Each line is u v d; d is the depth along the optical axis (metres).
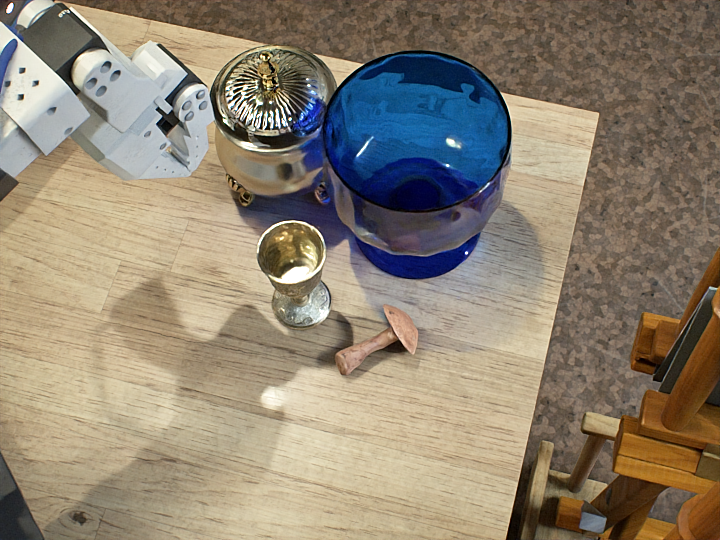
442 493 0.756
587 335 1.783
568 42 2.011
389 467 0.764
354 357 0.779
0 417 0.787
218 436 0.777
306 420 0.780
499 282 0.818
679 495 1.676
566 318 1.796
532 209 0.841
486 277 0.820
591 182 1.895
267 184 0.796
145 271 0.830
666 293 1.809
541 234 0.833
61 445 0.777
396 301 0.814
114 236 0.842
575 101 1.961
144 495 0.761
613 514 1.282
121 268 0.831
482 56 2.004
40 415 0.787
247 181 0.800
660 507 1.670
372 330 0.805
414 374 0.791
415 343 0.782
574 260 1.837
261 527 0.750
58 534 0.752
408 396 0.785
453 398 0.783
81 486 0.765
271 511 0.755
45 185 0.862
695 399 0.874
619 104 1.955
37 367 0.801
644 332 1.012
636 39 2.010
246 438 0.776
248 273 0.826
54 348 0.807
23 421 0.785
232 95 0.767
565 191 0.847
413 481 0.760
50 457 0.774
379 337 0.784
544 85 1.976
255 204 0.850
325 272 0.825
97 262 0.834
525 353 0.795
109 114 0.572
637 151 1.916
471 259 0.826
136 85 0.573
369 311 0.811
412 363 0.794
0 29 0.546
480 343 0.799
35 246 0.841
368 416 0.779
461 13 2.044
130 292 0.823
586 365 1.763
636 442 0.971
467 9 2.047
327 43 2.025
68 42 0.545
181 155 0.690
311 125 0.767
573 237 1.854
